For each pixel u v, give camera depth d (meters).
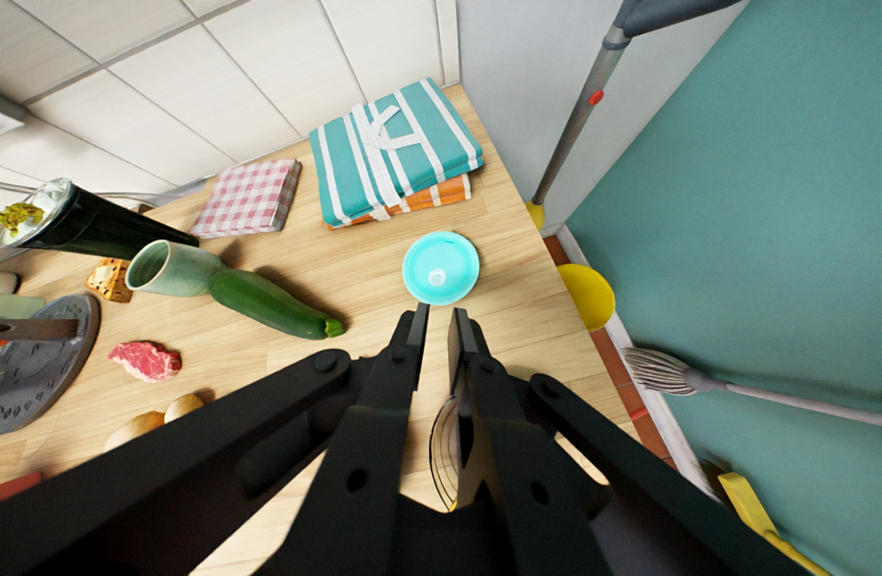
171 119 0.277
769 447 0.472
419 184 0.226
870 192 0.277
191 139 0.305
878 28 0.242
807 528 0.441
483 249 0.224
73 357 0.267
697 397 0.616
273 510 0.174
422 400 0.185
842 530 0.389
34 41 0.193
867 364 0.316
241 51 0.238
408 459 0.171
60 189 0.201
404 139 0.234
